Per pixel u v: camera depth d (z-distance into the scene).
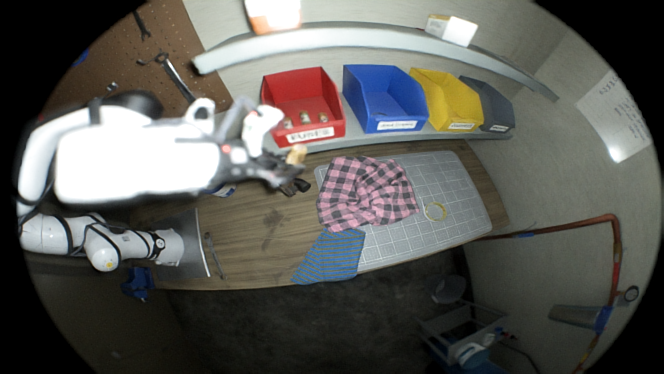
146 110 0.099
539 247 0.511
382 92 0.421
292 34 0.093
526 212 0.590
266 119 0.175
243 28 0.131
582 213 0.270
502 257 0.779
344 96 0.406
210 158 0.143
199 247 0.500
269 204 0.566
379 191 0.544
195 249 0.497
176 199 0.568
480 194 0.591
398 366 0.961
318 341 1.088
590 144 0.163
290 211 0.560
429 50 0.126
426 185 0.594
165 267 0.463
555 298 0.331
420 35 0.106
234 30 0.129
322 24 0.121
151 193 0.577
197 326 1.040
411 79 0.291
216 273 0.484
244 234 0.532
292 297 1.228
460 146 0.668
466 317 0.992
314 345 1.071
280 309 1.187
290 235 0.535
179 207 0.557
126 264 0.738
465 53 0.118
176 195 0.574
